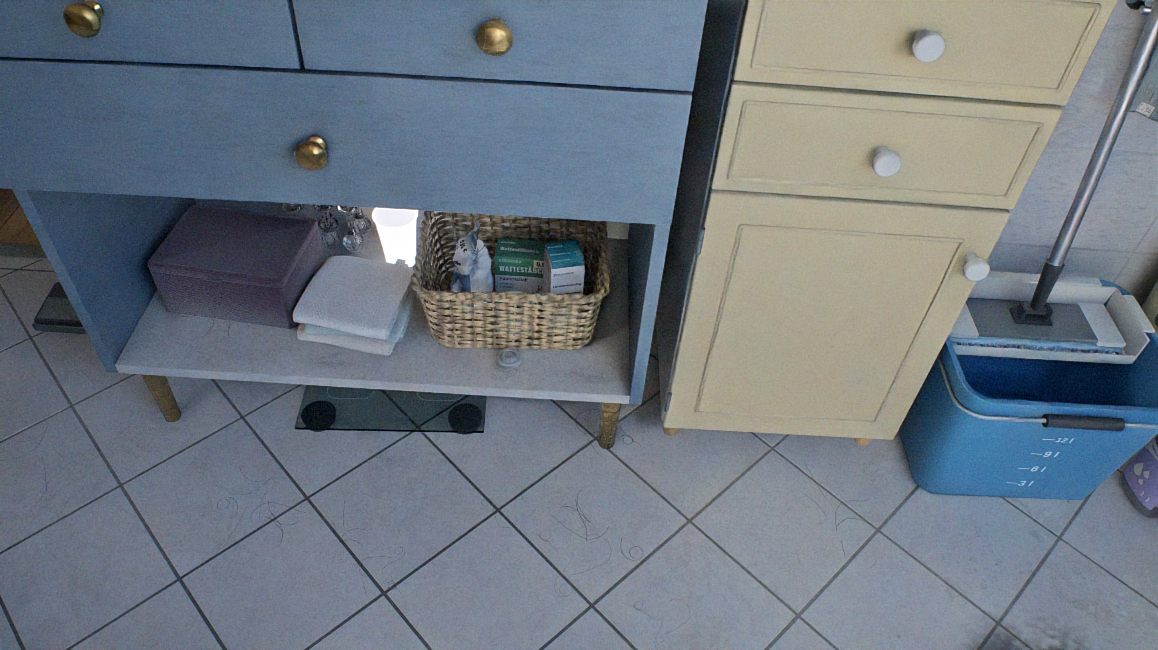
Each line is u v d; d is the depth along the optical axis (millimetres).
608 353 1247
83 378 1377
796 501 1275
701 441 1349
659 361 1371
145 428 1312
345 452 1300
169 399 1289
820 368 1172
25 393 1348
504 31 753
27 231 1636
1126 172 1315
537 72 813
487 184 912
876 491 1295
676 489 1281
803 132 902
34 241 1616
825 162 929
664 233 976
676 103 832
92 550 1157
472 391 1195
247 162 901
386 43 796
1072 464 1213
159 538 1177
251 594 1125
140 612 1098
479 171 900
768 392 1212
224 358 1203
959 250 1008
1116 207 1365
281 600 1122
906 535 1241
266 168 906
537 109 843
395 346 1236
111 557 1151
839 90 871
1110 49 1167
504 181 908
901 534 1242
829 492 1291
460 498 1252
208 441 1301
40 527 1177
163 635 1077
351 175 909
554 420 1365
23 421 1308
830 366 1168
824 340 1131
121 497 1221
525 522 1228
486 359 1226
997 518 1268
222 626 1091
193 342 1222
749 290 1070
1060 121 1255
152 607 1104
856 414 1242
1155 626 1149
